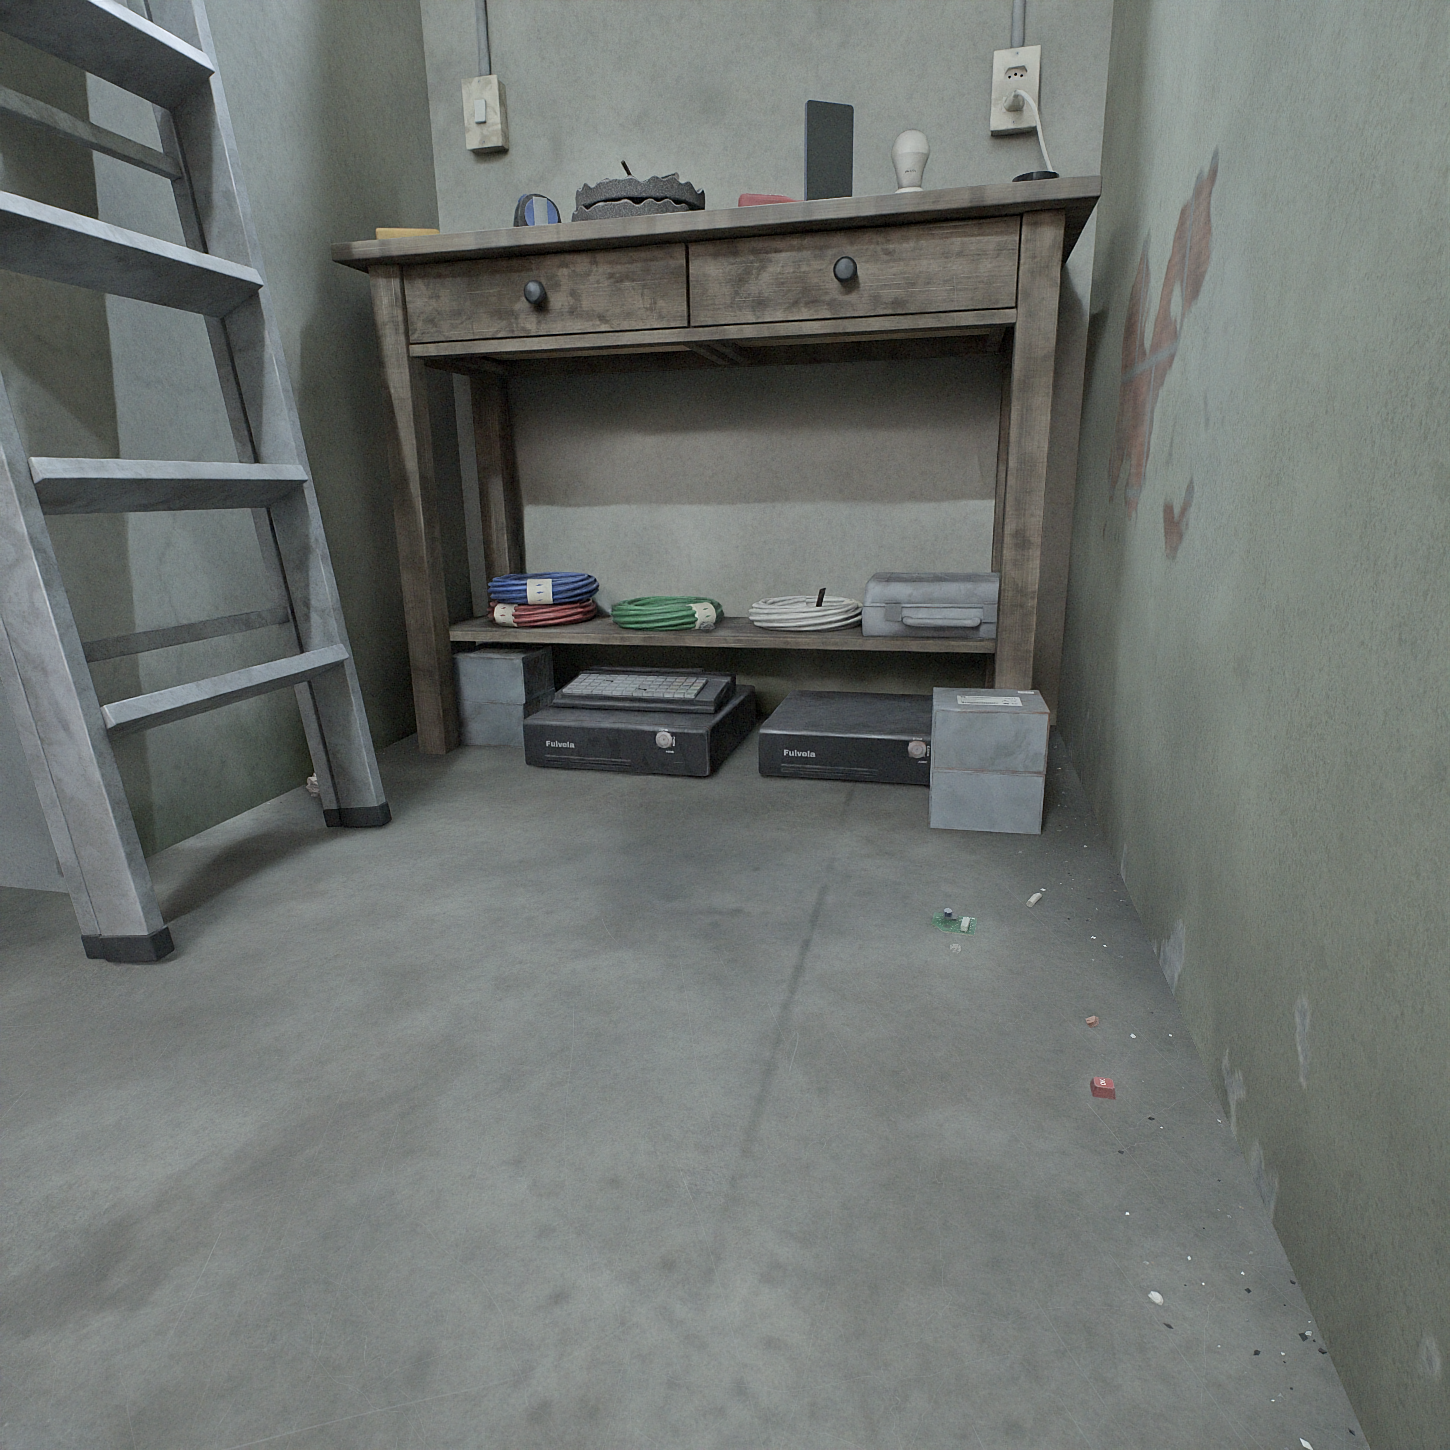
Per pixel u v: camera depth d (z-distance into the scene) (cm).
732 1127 69.4
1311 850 56.0
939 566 179.9
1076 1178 63.7
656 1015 84.3
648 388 184.3
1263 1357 50.5
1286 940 59.3
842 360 167.6
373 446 167.8
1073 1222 59.9
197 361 128.1
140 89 106.6
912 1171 64.6
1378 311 50.4
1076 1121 69.3
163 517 123.7
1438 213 44.5
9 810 111.7
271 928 102.6
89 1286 56.4
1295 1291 54.5
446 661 168.4
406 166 173.9
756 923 101.8
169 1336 52.9
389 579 174.5
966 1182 63.5
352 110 157.9
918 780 145.2
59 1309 54.8
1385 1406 44.3
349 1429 47.5
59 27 94.4
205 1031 83.1
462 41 175.9
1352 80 55.2
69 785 90.8
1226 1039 70.3
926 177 163.5
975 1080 74.3
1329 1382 49.0
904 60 159.8
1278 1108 59.4
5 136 101.2
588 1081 75.1
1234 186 78.4
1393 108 49.7
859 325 135.6
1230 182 79.6
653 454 187.5
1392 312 48.7
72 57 98.4
